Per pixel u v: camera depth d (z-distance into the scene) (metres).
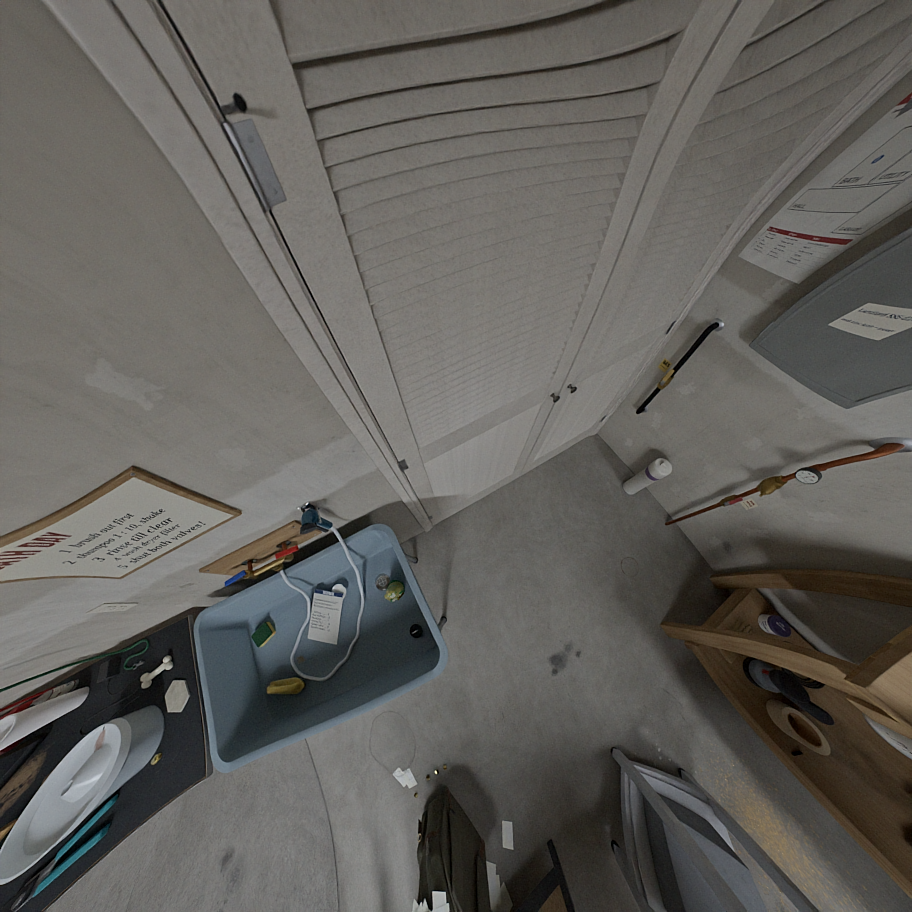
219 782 1.162
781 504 0.953
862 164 0.549
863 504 0.741
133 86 0.150
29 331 0.212
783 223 0.640
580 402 1.287
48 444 0.290
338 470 0.729
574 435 1.765
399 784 1.123
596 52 0.248
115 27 0.140
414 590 0.869
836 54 0.409
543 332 0.699
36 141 0.157
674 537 1.575
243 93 0.173
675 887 0.786
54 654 0.734
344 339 0.432
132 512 0.448
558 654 1.366
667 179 0.431
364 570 1.154
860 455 0.667
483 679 1.351
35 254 0.184
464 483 1.403
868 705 0.612
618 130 0.331
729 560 1.304
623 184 0.407
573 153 0.340
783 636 0.990
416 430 0.782
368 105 0.220
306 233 0.288
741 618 1.100
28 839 0.615
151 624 0.932
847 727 0.902
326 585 1.137
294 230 0.279
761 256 0.704
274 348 0.383
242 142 0.193
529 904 0.858
